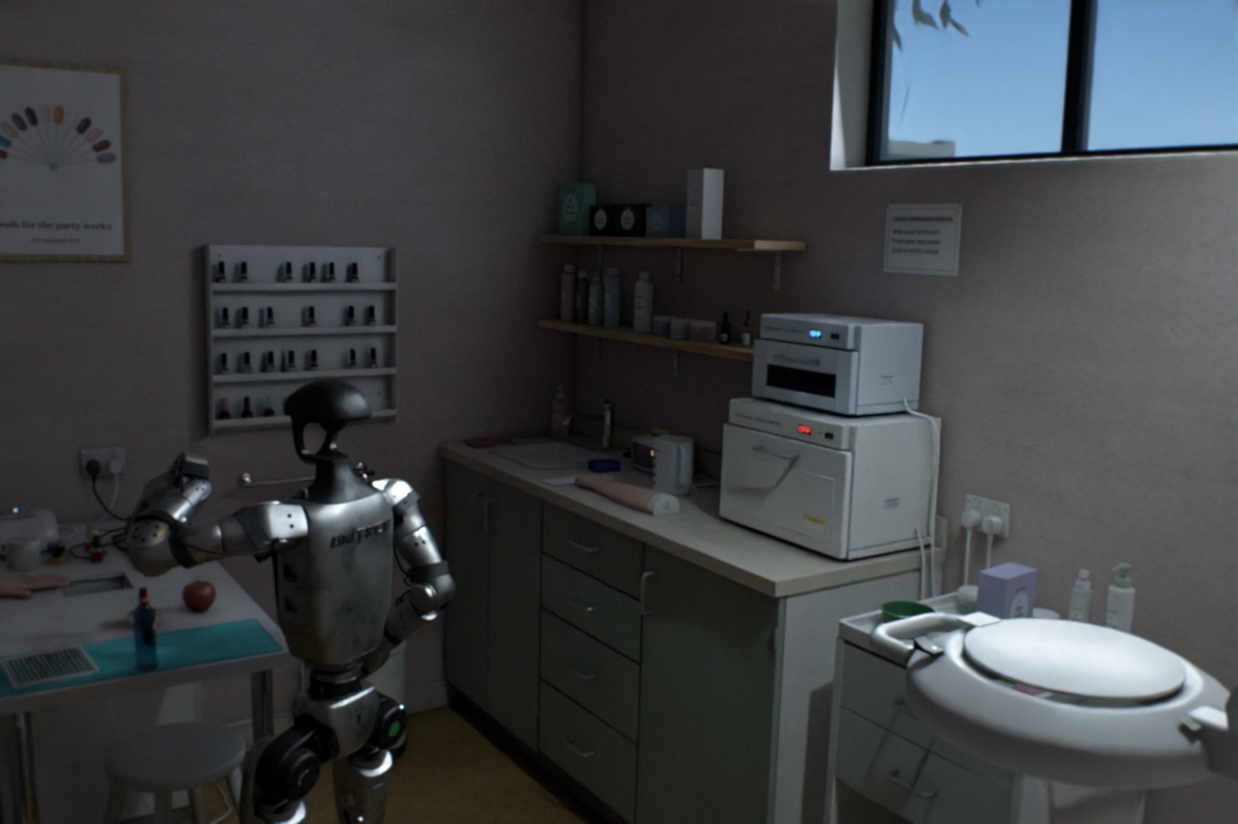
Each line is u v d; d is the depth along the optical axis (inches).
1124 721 23.64
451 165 136.47
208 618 90.69
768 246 108.60
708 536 100.14
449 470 140.00
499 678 131.41
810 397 97.70
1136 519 82.54
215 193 121.53
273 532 69.26
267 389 127.56
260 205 124.42
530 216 143.46
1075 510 86.97
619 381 141.58
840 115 107.54
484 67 137.04
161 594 96.22
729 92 119.94
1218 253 76.08
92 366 116.98
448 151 135.99
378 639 77.03
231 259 123.29
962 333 95.45
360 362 133.33
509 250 142.48
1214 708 24.32
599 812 118.66
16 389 113.17
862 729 84.50
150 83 116.22
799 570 90.36
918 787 79.95
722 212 122.17
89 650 82.61
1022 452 90.92
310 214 127.70
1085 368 85.53
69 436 116.64
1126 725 23.56
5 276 111.17
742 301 120.17
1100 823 78.41
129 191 116.60
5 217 109.83
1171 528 80.19
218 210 121.96
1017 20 95.13
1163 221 79.38
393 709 80.39
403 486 79.26
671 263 130.71
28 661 79.34
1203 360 77.46
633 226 129.58
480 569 134.03
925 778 79.34
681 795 100.97
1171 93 83.83
